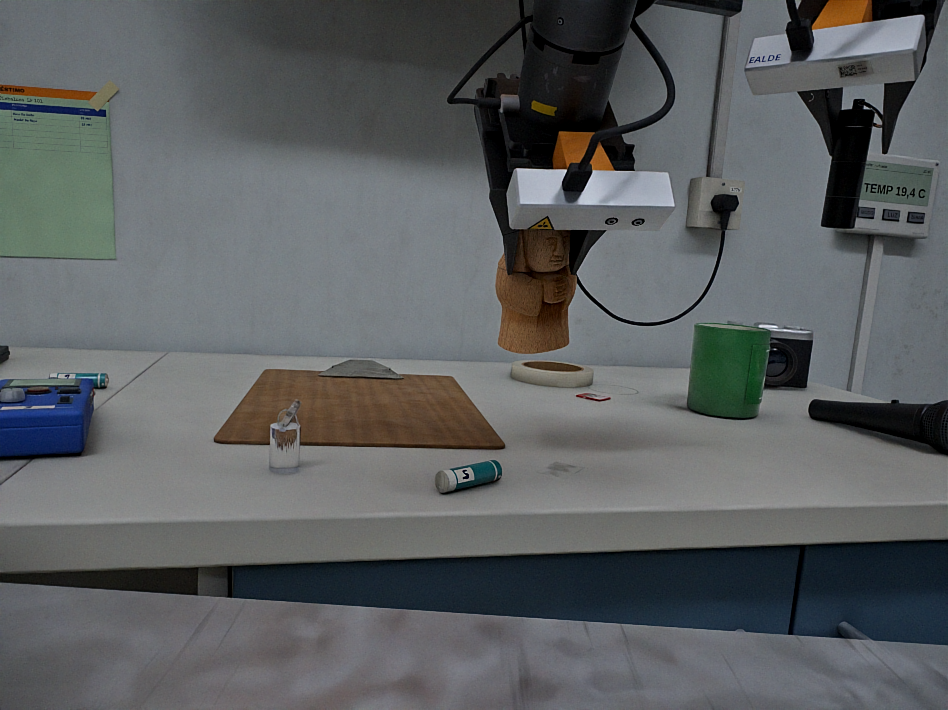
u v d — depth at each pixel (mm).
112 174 899
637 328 1104
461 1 965
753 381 731
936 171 1154
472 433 592
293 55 926
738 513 462
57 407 468
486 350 1052
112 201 903
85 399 501
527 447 571
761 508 466
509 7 981
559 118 422
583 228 395
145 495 408
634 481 500
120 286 922
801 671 291
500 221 454
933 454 643
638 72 1039
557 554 461
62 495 400
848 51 388
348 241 980
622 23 383
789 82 418
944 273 1224
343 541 402
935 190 1192
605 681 275
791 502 477
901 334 1223
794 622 516
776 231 1134
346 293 991
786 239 1141
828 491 507
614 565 472
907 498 504
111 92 883
